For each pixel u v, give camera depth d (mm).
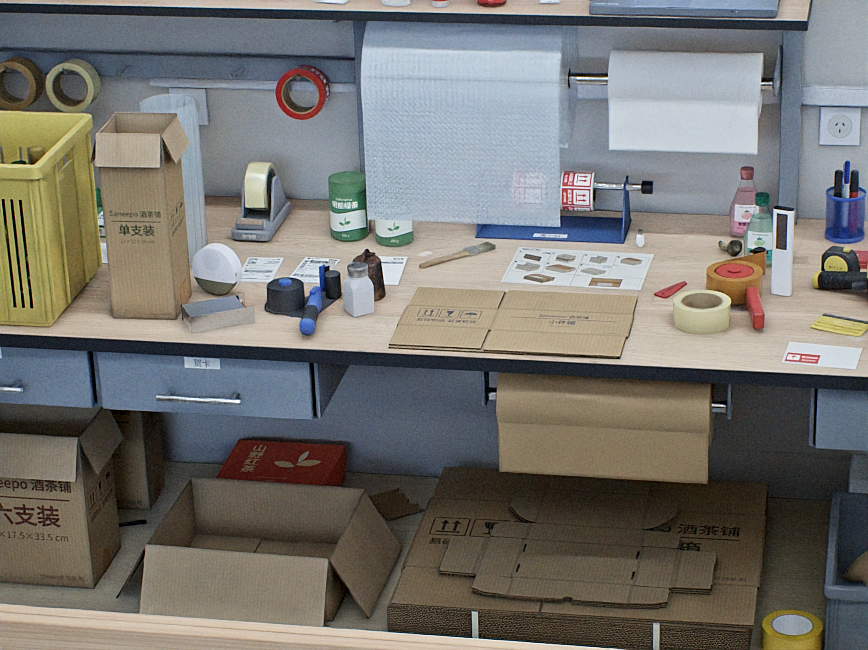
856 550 4830
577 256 4738
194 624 2628
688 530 4870
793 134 4782
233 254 4581
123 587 4798
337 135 5044
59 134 4644
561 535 4843
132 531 5100
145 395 4500
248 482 4987
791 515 5070
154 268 4466
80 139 4591
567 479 5073
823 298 4500
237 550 4990
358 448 5340
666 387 4323
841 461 5122
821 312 4438
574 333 4365
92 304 4590
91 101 5007
